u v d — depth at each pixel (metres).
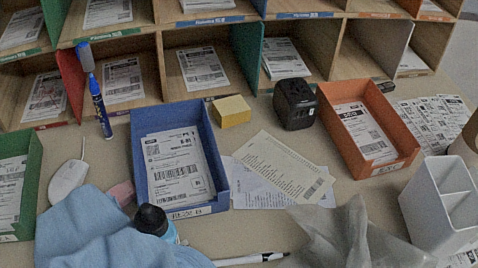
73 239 0.380
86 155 0.488
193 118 0.535
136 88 0.577
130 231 0.324
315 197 0.455
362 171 0.458
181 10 0.474
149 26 0.446
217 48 0.670
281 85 0.524
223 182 0.436
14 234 0.364
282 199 0.452
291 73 0.606
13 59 0.408
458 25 0.833
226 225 0.424
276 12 0.481
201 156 0.490
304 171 0.485
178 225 0.421
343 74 0.633
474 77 1.055
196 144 0.505
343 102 0.588
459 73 1.010
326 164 0.497
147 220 0.336
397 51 0.599
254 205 0.445
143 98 0.562
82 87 0.562
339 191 0.465
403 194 0.438
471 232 0.330
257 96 0.592
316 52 0.633
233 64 0.635
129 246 0.316
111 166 0.477
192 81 0.592
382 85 0.619
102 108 0.464
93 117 0.534
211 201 0.443
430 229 0.364
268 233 0.419
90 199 0.400
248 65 0.579
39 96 0.558
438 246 0.348
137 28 0.441
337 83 0.559
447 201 0.374
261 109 0.570
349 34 0.746
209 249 0.401
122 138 0.515
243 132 0.533
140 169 0.471
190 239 0.409
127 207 0.434
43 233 0.378
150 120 0.514
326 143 0.525
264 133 0.532
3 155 0.472
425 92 0.635
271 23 0.688
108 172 0.470
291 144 0.521
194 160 0.484
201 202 0.440
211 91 0.579
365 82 0.574
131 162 0.484
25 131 0.456
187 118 0.532
